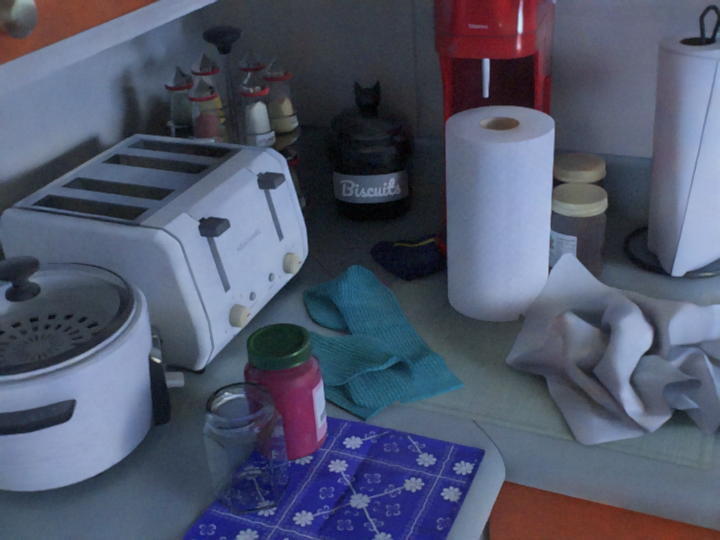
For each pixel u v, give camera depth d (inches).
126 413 34.68
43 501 34.90
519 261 42.45
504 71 47.62
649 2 48.12
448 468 35.10
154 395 36.44
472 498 33.64
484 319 44.05
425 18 53.42
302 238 47.34
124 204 40.78
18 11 21.40
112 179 43.41
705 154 43.95
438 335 43.24
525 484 35.87
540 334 42.31
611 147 52.58
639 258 48.12
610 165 52.34
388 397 38.61
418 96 55.91
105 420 33.86
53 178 48.83
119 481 35.64
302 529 32.70
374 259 50.12
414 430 37.29
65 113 48.96
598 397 37.29
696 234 45.39
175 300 39.11
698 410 35.46
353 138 52.17
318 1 55.62
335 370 40.58
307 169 60.75
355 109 53.41
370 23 54.94
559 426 36.90
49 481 34.03
